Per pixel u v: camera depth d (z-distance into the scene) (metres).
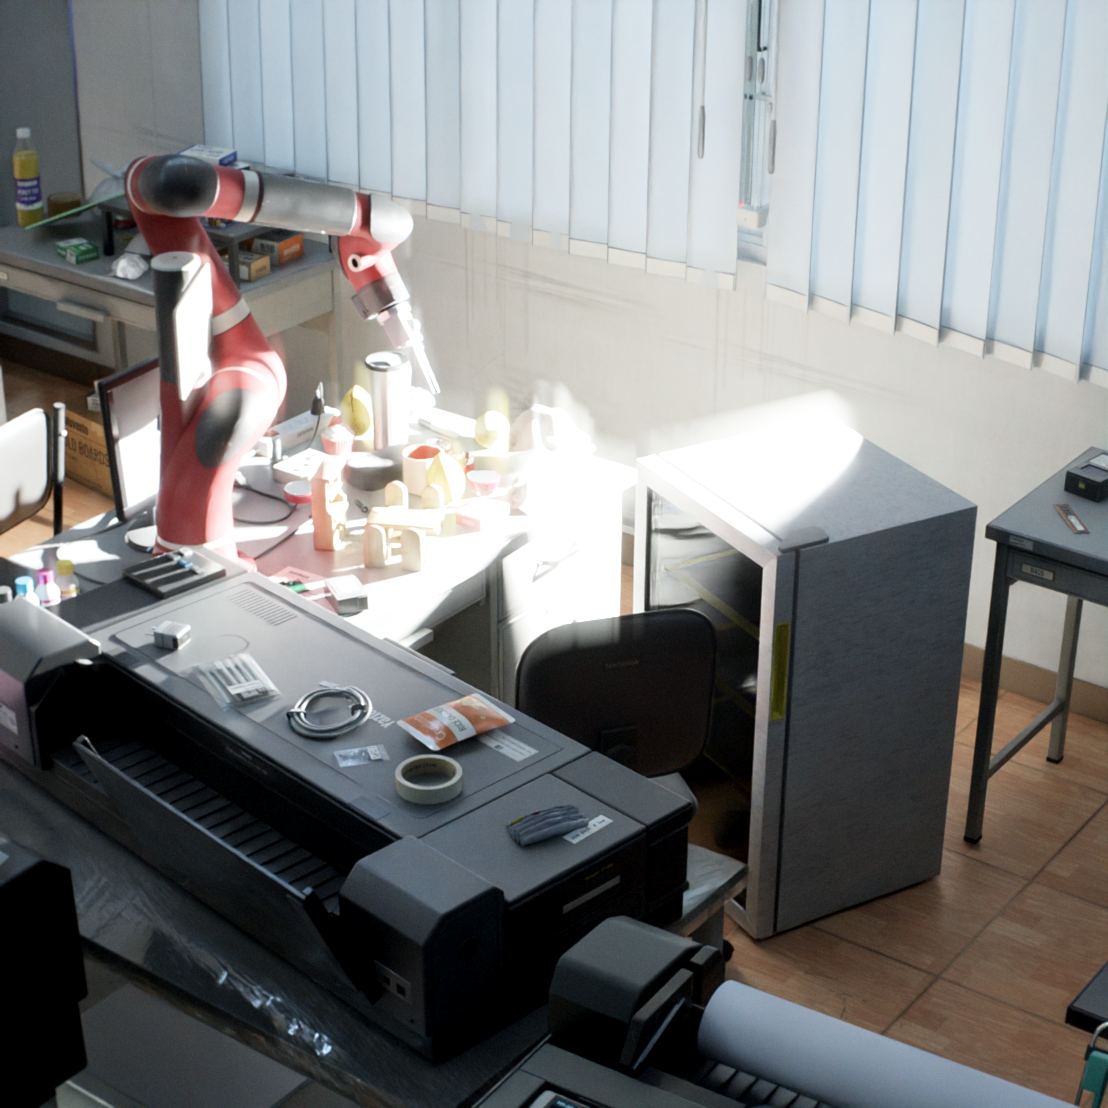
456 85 5.366
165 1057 3.577
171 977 2.930
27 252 5.565
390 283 3.996
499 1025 2.849
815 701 4.093
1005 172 4.630
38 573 3.743
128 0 5.990
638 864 2.948
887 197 4.808
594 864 2.876
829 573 3.976
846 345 5.104
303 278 5.491
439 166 5.483
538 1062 2.596
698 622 3.600
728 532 4.013
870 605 4.066
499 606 4.231
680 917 3.075
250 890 2.786
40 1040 2.920
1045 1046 4.036
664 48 4.972
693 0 4.896
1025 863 4.572
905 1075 2.561
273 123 5.744
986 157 4.632
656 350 5.422
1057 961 4.271
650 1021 2.617
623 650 3.567
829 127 4.829
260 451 4.458
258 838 3.087
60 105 6.378
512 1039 2.846
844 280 4.942
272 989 2.918
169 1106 3.469
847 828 4.288
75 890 3.098
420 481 4.288
